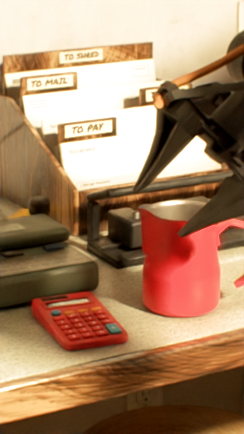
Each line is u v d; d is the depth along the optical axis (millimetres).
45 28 1792
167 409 1796
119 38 1858
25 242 1422
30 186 1688
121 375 1227
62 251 1419
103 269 1481
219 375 2129
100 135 1643
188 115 1128
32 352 1243
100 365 1214
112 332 1265
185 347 1260
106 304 1371
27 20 1775
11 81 1729
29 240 1425
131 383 1236
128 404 2041
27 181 1694
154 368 1245
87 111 1736
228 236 1568
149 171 1148
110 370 1219
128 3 1849
